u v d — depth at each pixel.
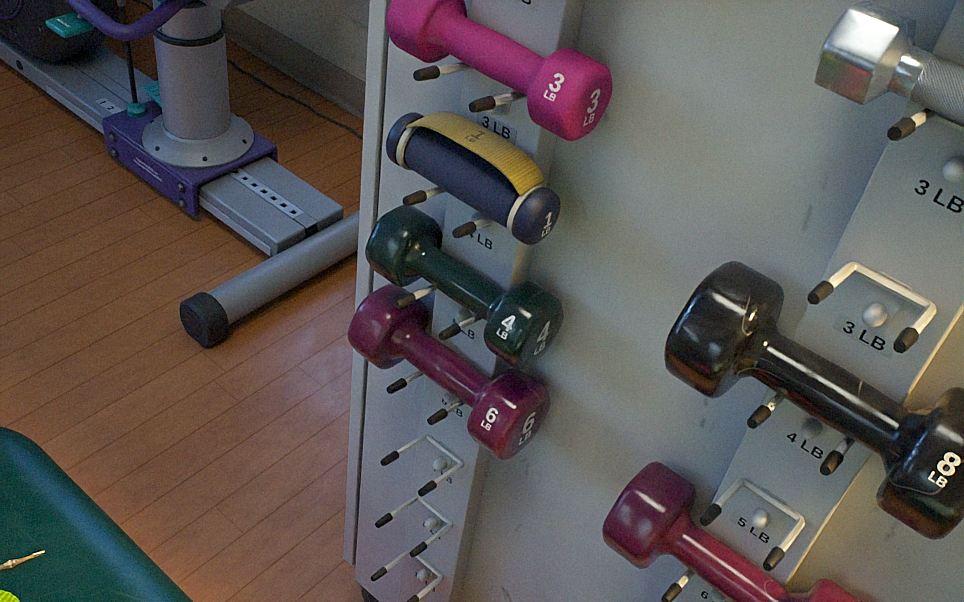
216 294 1.828
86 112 2.241
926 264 0.554
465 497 1.015
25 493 0.976
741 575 0.748
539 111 0.637
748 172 0.632
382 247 0.822
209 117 2.042
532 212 0.693
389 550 1.253
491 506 1.037
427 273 0.822
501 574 1.091
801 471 0.690
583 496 0.919
